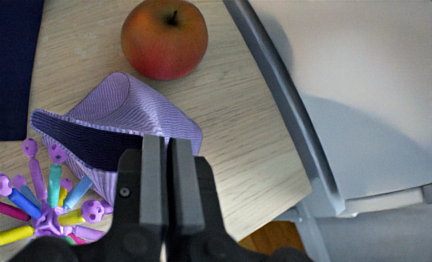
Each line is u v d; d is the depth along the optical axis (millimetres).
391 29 165
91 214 117
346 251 1086
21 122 177
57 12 211
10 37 185
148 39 174
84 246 55
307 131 291
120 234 56
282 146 271
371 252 953
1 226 152
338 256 1139
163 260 198
